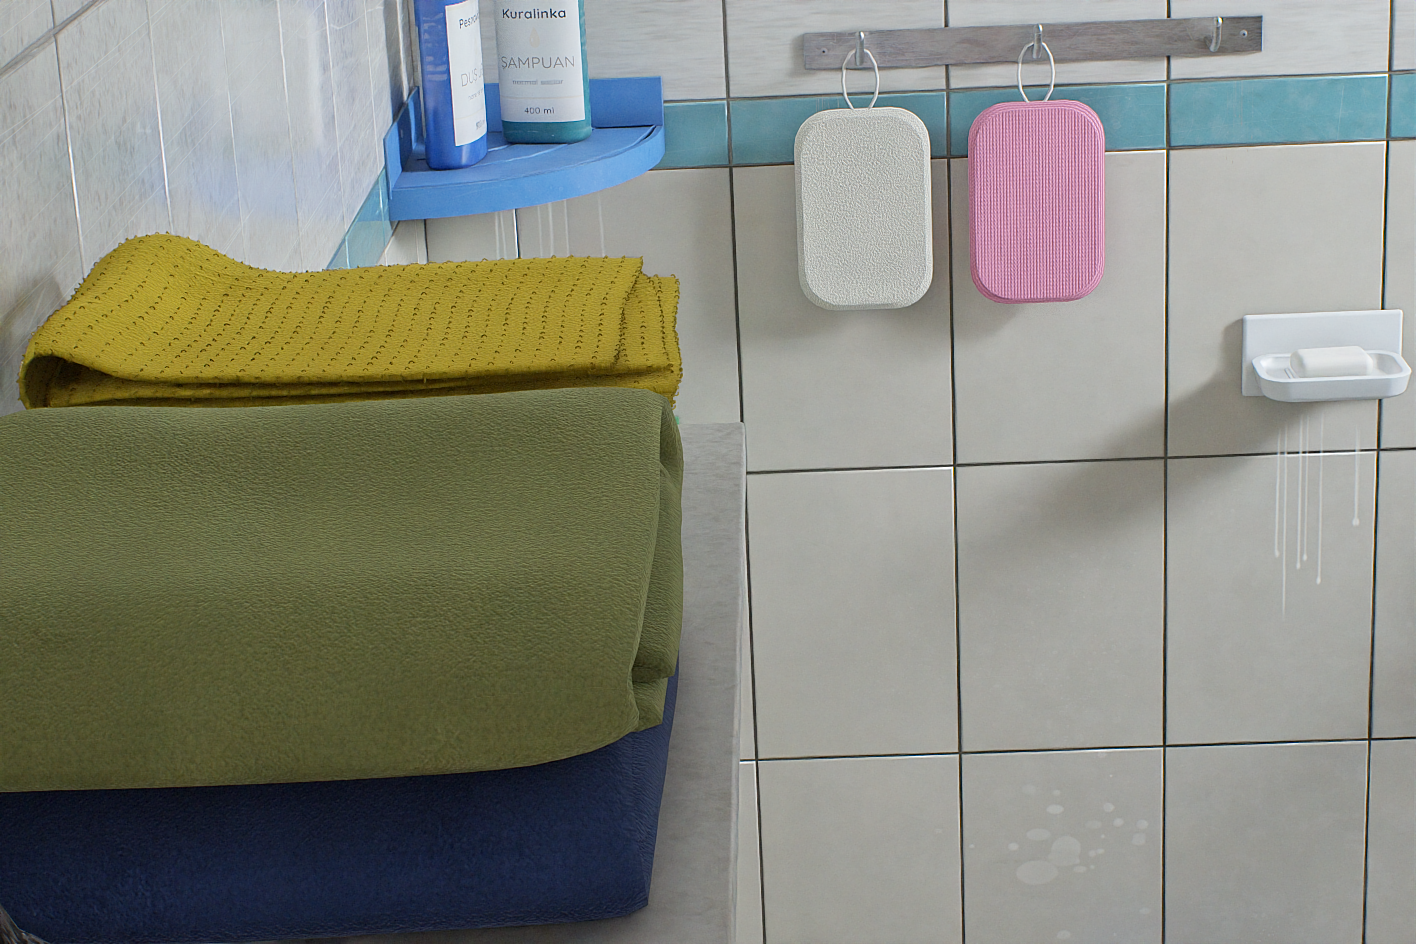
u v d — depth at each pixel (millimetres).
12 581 946
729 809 995
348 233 2257
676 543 1041
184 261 1325
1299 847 2910
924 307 2738
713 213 2713
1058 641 2844
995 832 2911
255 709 889
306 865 899
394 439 1051
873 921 2946
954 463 2789
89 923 899
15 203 1293
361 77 2354
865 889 2935
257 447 1050
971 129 2653
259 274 1333
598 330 1232
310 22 2111
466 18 2510
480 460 1037
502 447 1044
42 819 914
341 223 2222
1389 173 2688
